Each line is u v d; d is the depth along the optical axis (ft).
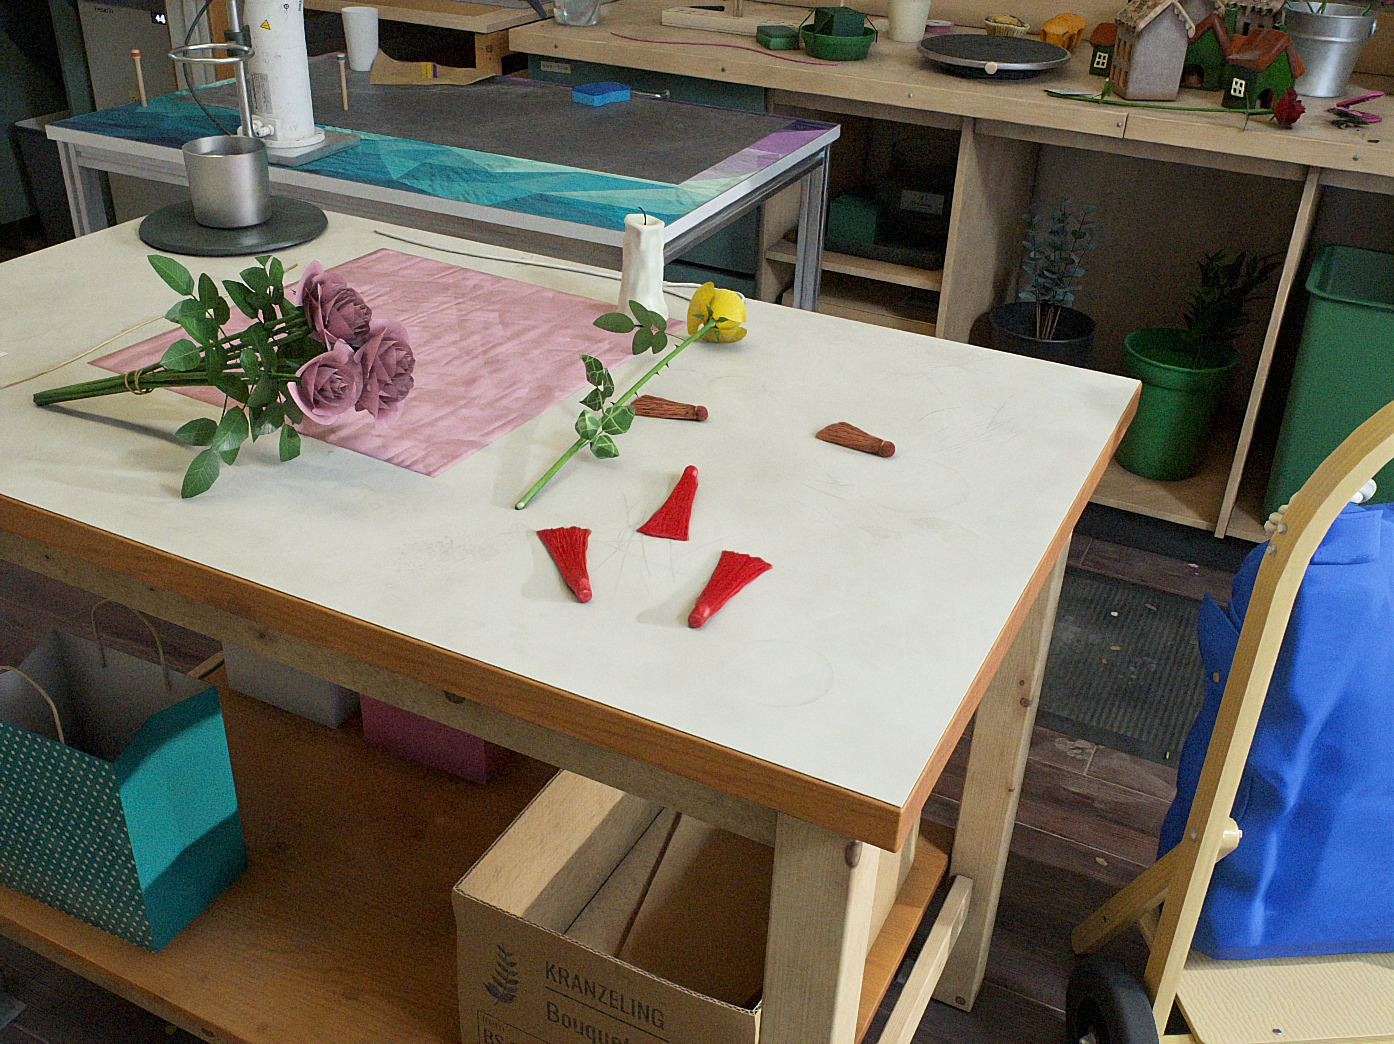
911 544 3.604
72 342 4.578
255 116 7.353
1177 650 8.306
